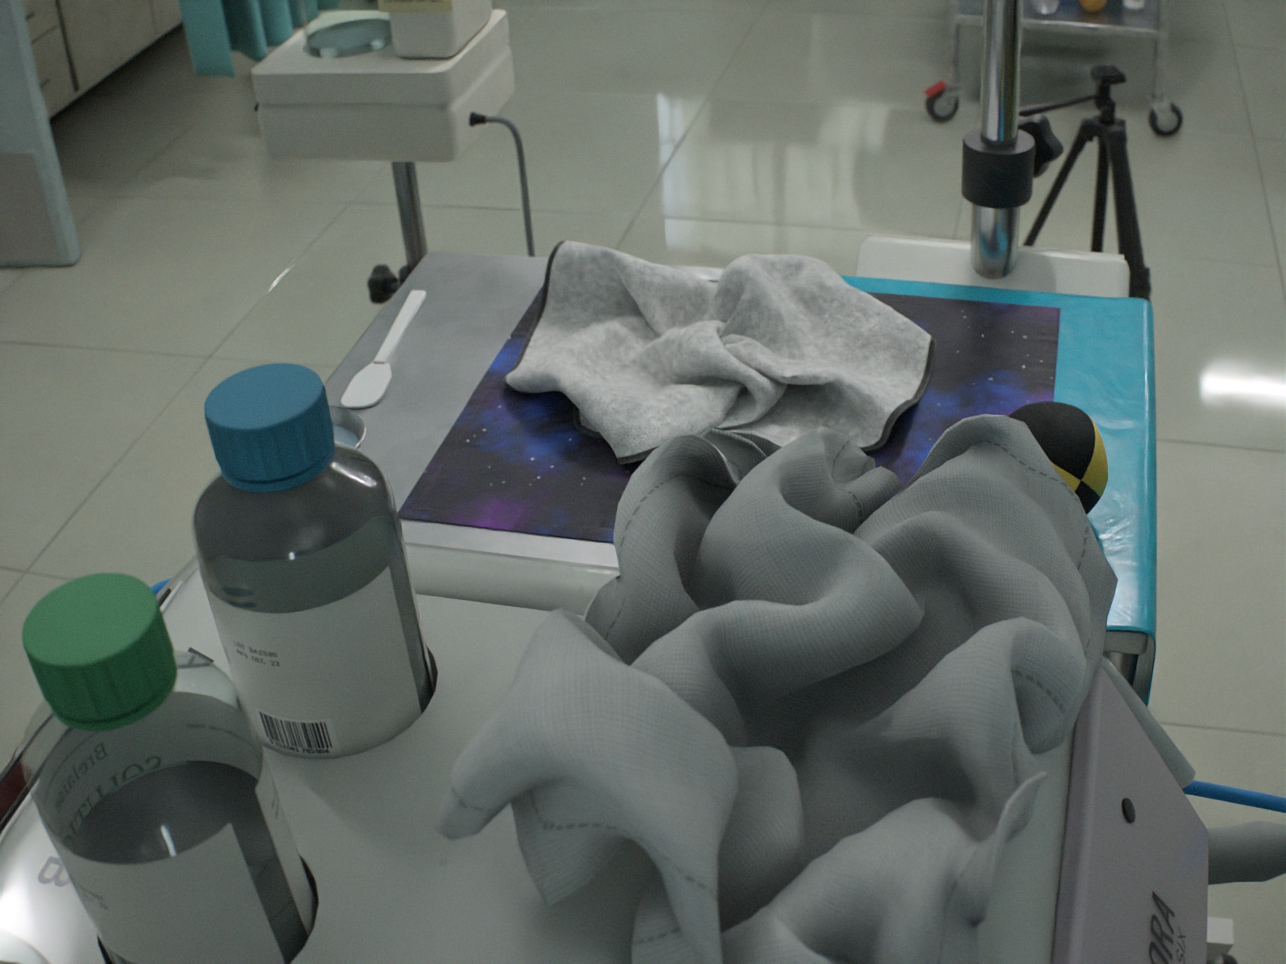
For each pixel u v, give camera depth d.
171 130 3.500
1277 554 1.995
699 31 3.764
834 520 0.485
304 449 0.410
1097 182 2.278
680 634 0.396
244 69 3.805
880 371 0.921
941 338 0.952
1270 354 2.403
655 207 2.949
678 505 0.466
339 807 0.434
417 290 1.048
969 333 0.955
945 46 3.597
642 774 0.338
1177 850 0.480
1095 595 0.469
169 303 2.776
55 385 2.565
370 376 0.955
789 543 0.427
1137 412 0.872
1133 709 0.507
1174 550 2.019
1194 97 3.296
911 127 3.202
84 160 3.405
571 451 0.877
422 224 1.505
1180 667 1.835
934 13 3.800
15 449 2.406
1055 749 0.452
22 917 0.402
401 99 1.332
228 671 0.485
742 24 3.790
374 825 0.428
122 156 3.398
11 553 2.173
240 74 3.776
